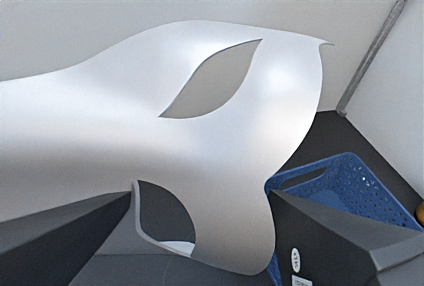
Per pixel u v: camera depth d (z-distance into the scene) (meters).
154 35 0.087
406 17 0.542
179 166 0.078
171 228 0.245
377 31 0.572
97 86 0.074
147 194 0.259
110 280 0.203
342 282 0.052
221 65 0.335
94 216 0.059
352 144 0.613
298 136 0.093
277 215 0.098
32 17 0.202
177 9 0.244
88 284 0.198
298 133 0.093
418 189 0.585
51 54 0.219
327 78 0.572
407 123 0.582
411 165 0.590
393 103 0.600
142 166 0.074
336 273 0.054
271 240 0.091
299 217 0.078
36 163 0.066
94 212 0.058
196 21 0.104
